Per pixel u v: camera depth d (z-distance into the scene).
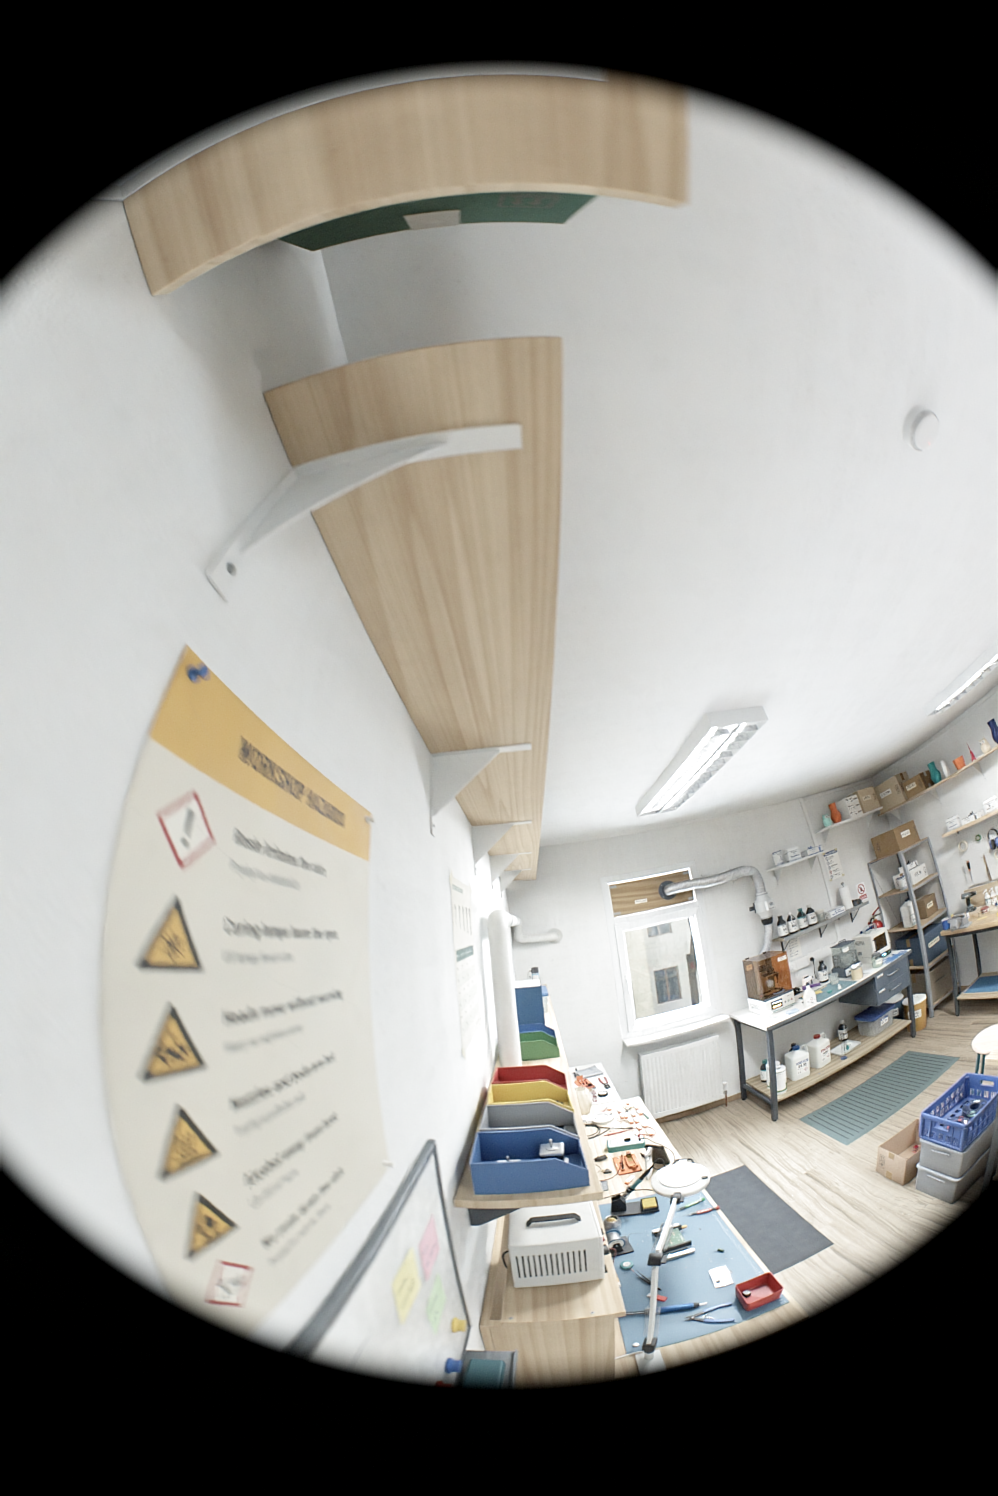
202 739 0.170
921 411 0.291
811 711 1.451
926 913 1.917
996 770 1.475
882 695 1.385
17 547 0.054
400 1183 0.202
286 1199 0.085
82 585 0.090
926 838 2.212
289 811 0.252
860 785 3.102
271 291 0.154
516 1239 0.275
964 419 0.255
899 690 1.356
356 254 0.214
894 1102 0.772
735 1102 1.738
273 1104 0.130
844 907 2.380
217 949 0.146
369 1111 0.222
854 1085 1.199
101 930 0.083
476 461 0.289
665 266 0.239
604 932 2.754
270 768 0.236
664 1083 1.928
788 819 3.050
